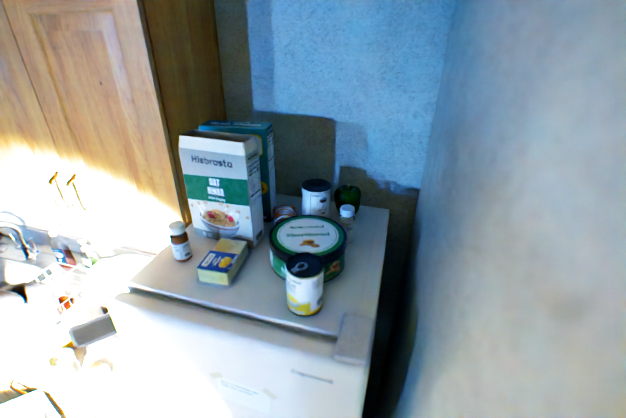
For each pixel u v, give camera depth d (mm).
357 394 579
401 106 925
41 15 760
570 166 174
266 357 603
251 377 652
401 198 1060
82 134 896
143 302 684
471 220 361
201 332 629
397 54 864
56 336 1155
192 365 698
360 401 591
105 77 784
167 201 923
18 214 1712
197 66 902
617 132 140
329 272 731
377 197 1083
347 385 573
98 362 1100
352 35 873
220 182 782
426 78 872
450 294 409
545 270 185
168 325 649
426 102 901
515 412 195
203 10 889
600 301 136
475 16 500
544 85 221
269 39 939
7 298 964
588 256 148
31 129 955
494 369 236
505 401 211
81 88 821
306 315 648
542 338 178
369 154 1020
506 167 273
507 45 317
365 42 872
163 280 742
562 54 201
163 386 791
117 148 884
